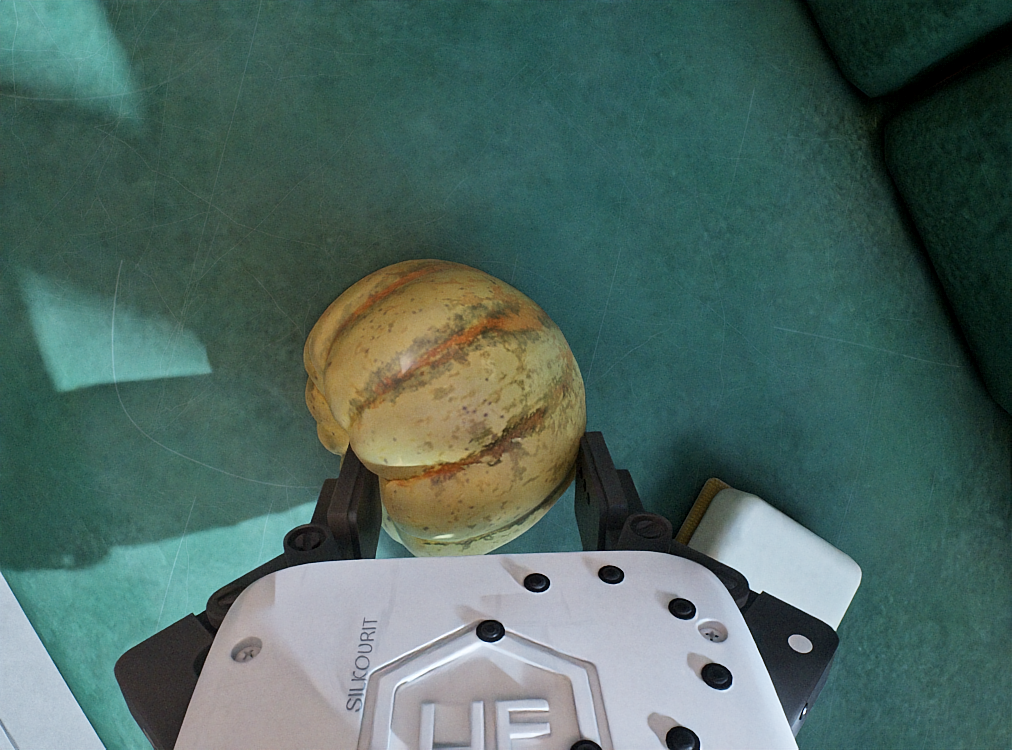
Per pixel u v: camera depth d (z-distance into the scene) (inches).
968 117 8.98
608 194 10.61
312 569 4.91
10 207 8.97
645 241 10.71
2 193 8.95
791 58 11.33
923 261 11.72
